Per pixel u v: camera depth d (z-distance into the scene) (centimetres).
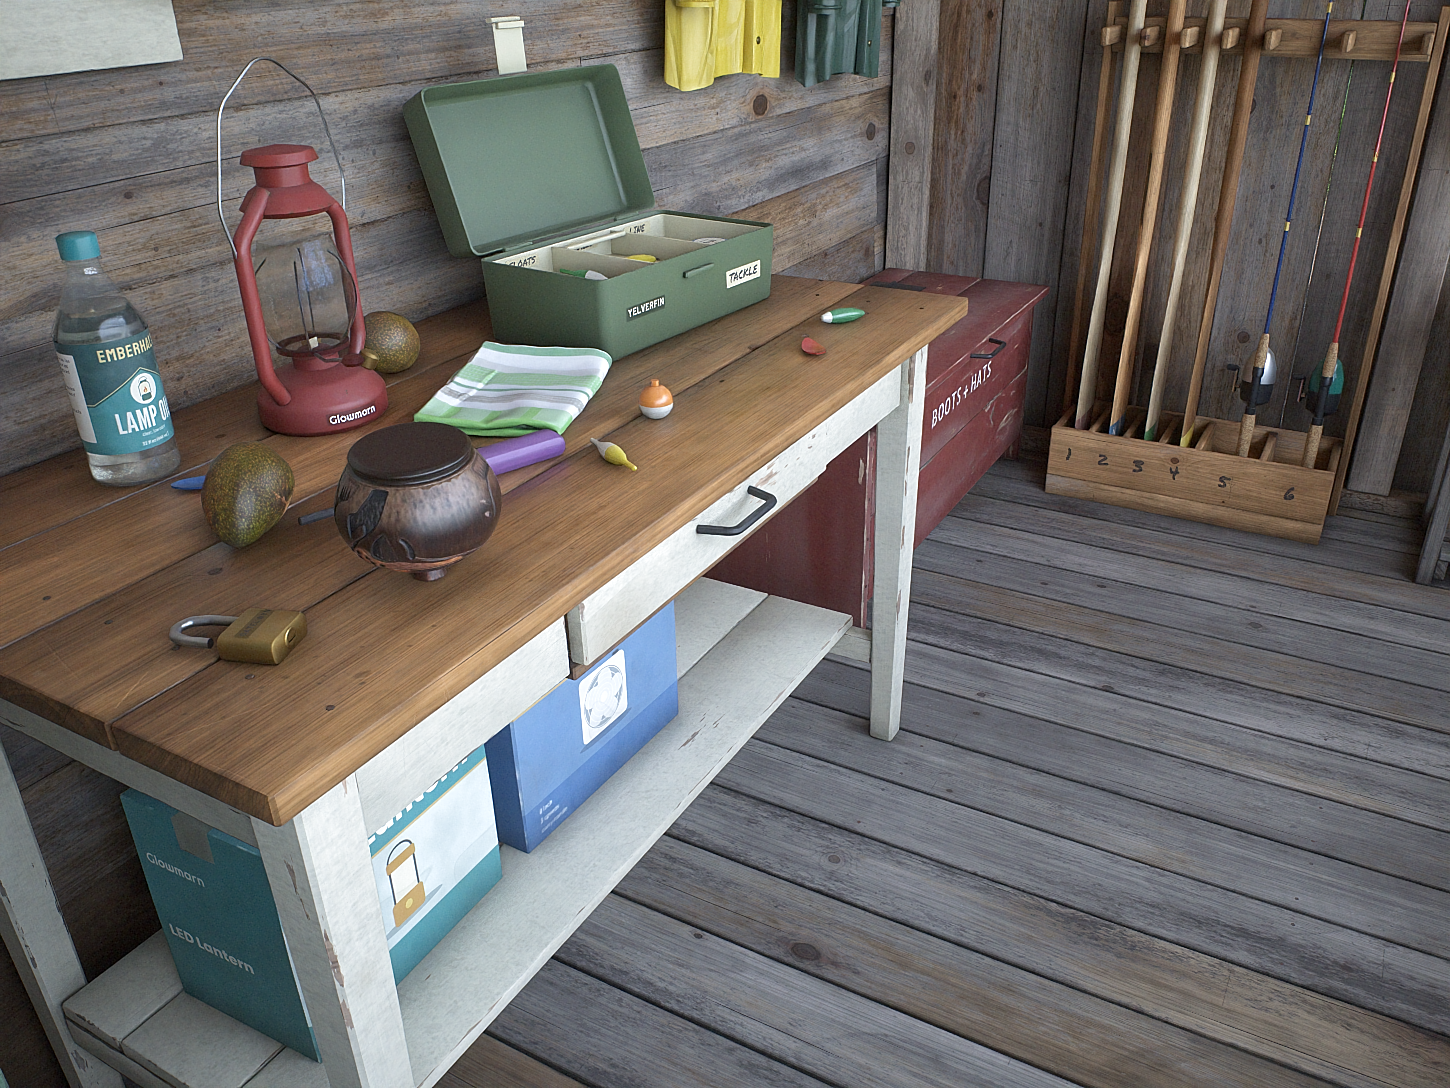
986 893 164.2
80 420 109.2
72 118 115.2
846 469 211.1
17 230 113.2
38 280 115.8
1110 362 286.2
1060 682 210.6
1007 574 246.9
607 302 138.8
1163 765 188.9
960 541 260.9
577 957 155.1
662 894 165.3
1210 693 206.6
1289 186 257.1
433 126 149.9
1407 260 245.7
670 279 147.3
